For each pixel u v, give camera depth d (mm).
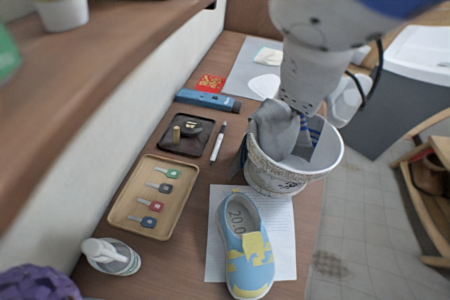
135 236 457
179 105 700
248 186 537
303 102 329
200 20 695
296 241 448
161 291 382
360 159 1732
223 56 883
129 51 121
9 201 69
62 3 125
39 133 82
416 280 1169
